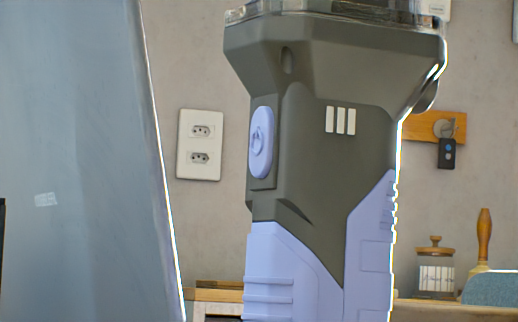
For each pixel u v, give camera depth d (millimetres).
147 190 484
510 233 2714
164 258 480
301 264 403
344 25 404
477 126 2707
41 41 600
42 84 609
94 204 553
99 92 525
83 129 554
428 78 426
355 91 411
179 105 2535
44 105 610
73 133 570
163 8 2537
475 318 855
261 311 408
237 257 2550
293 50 401
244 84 425
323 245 405
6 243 731
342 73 407
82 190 568
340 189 409
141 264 503
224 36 425
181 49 2542
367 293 411
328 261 406
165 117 2526
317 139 406
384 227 417
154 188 481
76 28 544
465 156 2696
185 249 2523
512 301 1161
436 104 2684
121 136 505
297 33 399
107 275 549
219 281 2261
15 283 723
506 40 2736
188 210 2528
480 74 2715
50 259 639
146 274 499
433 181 2673
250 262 417
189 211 2529
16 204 694
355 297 409
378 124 415
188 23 2549
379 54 409
